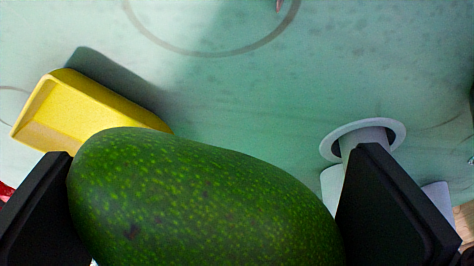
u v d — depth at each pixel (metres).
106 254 0.054
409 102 0.165
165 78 0.148
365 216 0.065
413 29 0.114
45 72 0.136
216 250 0.054
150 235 0.053
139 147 0.059
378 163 0.063
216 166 0.063
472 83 0.143
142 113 0.156
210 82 0.152
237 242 0.056
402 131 0.194
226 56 0.136
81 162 0.055
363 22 0.114
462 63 0.129
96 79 0.145
